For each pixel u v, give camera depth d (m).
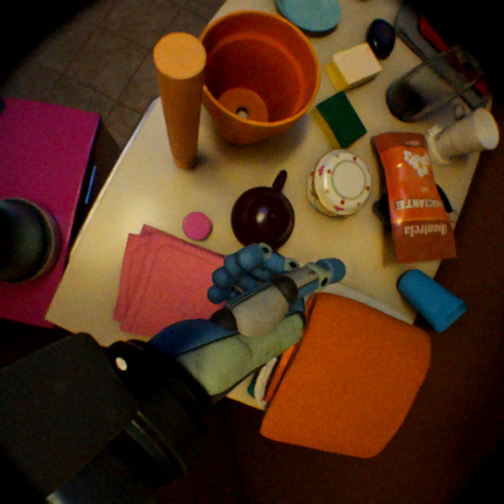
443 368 0.411
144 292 0.371
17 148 0.550
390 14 0.440
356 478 0.449
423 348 0.363
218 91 0.369
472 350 0.380
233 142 0.390
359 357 0.329
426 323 0.483
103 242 0.374
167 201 0.388
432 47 0.445
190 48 0.165
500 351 0.339
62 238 0.590
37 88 1.053
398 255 0.400
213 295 0.183
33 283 0.583
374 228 0.462
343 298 0.339
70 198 0.587
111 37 1.100
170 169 0.385
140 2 1.106
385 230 0.467
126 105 1.147
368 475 0.431
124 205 0.376
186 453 0.091
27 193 0.565
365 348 0.329
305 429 0.335
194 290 0.384
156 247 0.370
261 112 0.394
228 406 1.139
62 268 0.595
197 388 0.106
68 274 0.367
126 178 0.374
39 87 1.054
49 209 0.578
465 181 0.500
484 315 0.386
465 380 0.368
